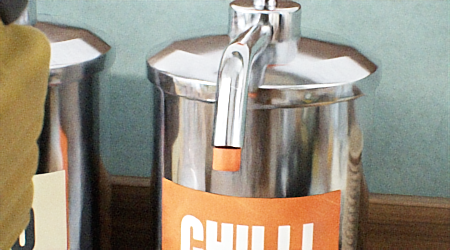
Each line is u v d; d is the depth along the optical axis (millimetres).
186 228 638
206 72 611
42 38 187
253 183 616
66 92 643
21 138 205
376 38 767
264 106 602
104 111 677
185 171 630
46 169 646
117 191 803
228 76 540
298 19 645
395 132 783
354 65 629
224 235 627
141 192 801
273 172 615
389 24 764
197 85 608
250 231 624
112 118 809
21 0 186
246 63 545
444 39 761
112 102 805
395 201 778
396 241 785
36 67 186
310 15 769
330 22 769
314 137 615
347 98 616
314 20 770
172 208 643
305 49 634
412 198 782
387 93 777
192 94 612
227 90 539
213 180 621
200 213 630
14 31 186
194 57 624
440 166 785
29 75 185
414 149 784
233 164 538
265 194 618
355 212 650
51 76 631
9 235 246
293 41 645
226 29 674
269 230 623
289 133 610
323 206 629
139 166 816
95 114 666
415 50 766
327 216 632
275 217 621
